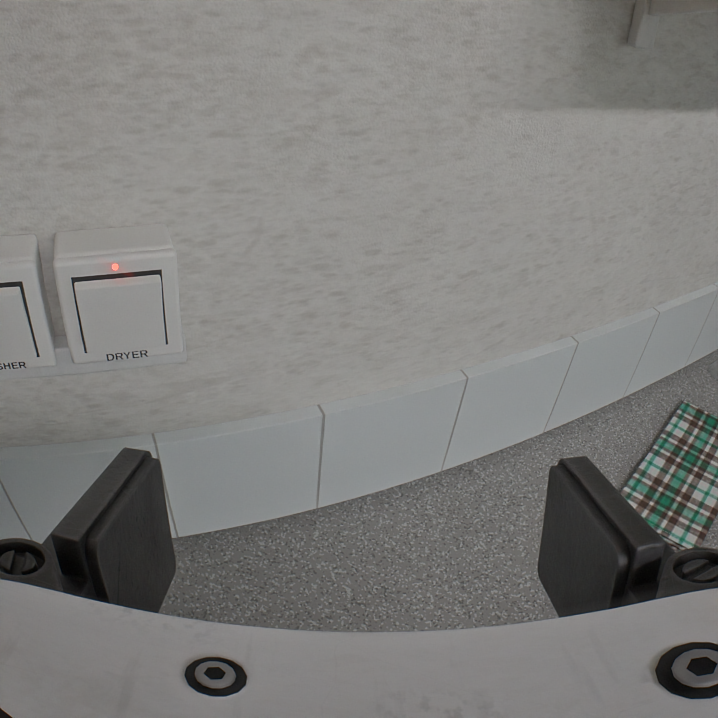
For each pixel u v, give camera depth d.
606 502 0.089
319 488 0.538
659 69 0.555
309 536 0.515
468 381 0.576
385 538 0.528
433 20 0.414
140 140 0.344
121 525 0.078
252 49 0.359
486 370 0.587
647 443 0.695
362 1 0.382
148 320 0.344
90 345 0.330
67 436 0.390
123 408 0.409
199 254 0.395
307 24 0.370
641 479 0.623
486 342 0.586
